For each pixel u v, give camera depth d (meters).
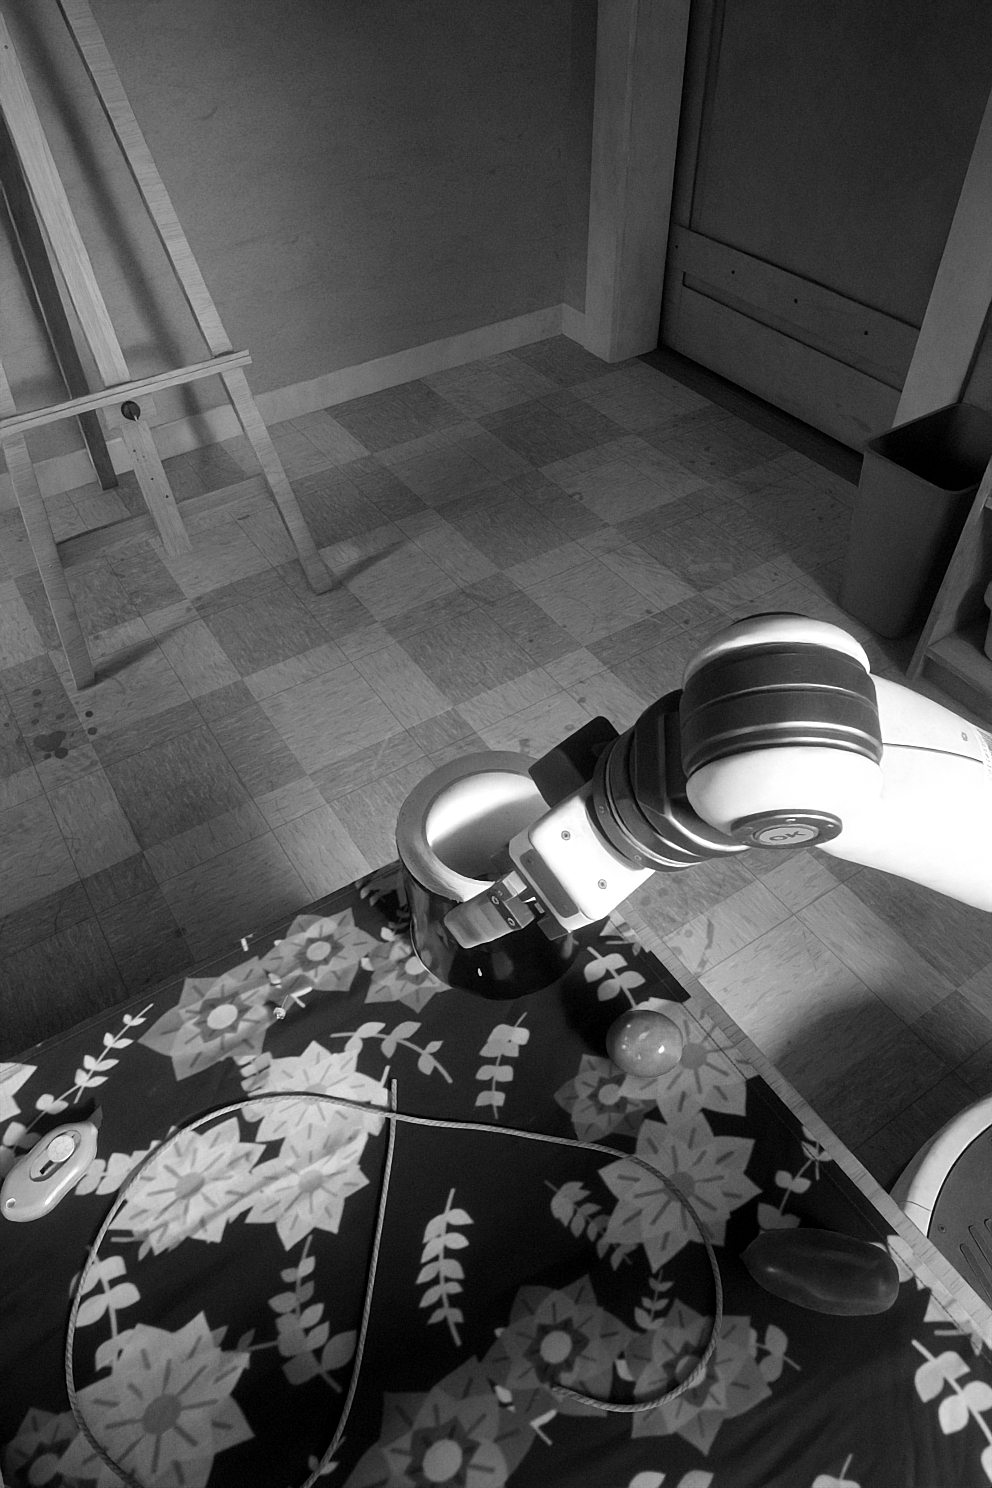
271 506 2.267
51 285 1.886
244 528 2.207
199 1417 0.422
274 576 2.077
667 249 2.592
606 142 2.359
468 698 1.799
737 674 0.313
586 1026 0.548
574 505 2.236
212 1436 0.417
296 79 2.062
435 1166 0.496
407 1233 0.474
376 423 2.528
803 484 2.274
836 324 2.228
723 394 2.590
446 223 2.464
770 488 2.265
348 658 1.886
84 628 1.973
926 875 0.373
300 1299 0.454
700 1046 0.538
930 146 1.866
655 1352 0.436
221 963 0.582
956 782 0.344
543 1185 0.488
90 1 1.782
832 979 1.379
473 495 2.276
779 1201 0.479
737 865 1.521
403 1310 0.450
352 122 2.182
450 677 1.840
